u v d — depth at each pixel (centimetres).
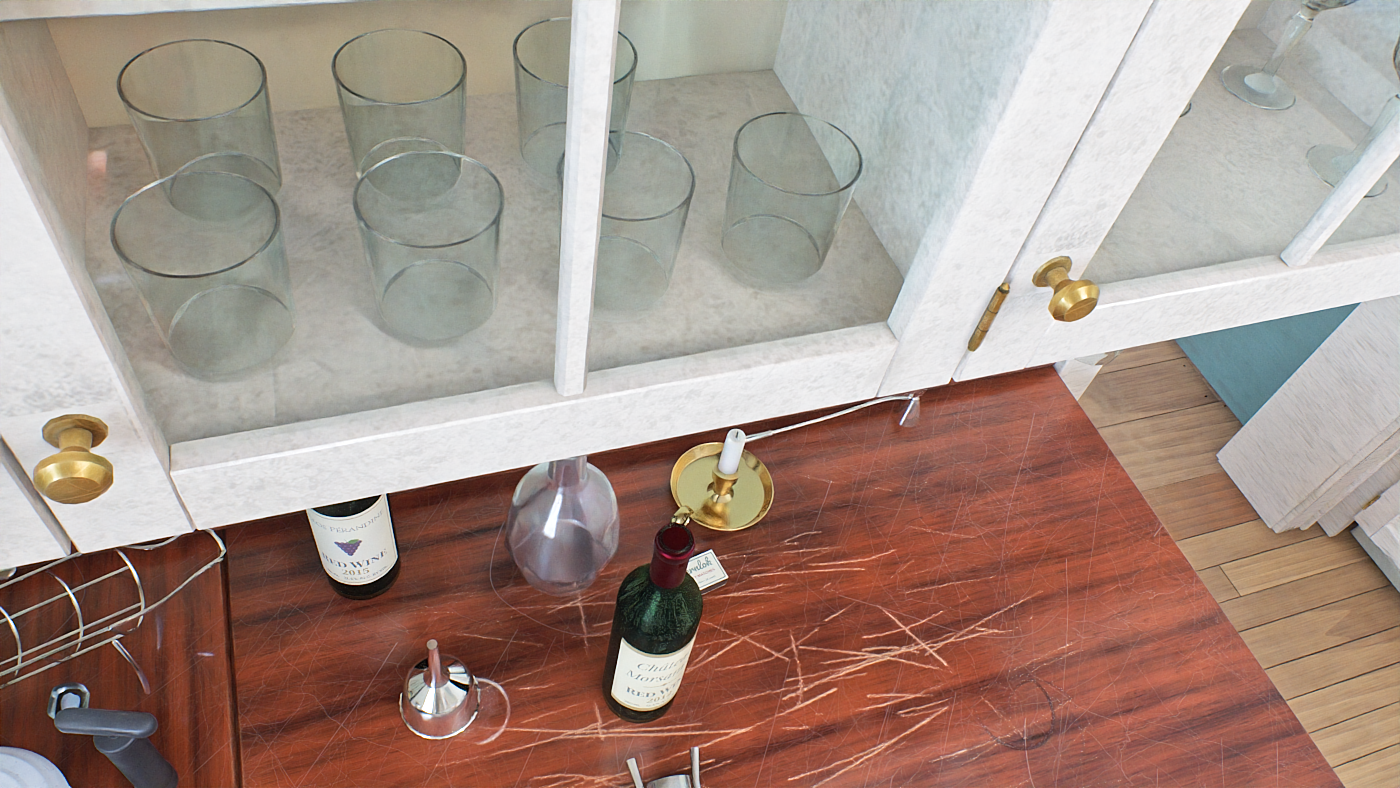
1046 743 103.0
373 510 92.1
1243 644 113.2
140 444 46.6
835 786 97.6
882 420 127.1
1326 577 233.1
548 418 55.3
